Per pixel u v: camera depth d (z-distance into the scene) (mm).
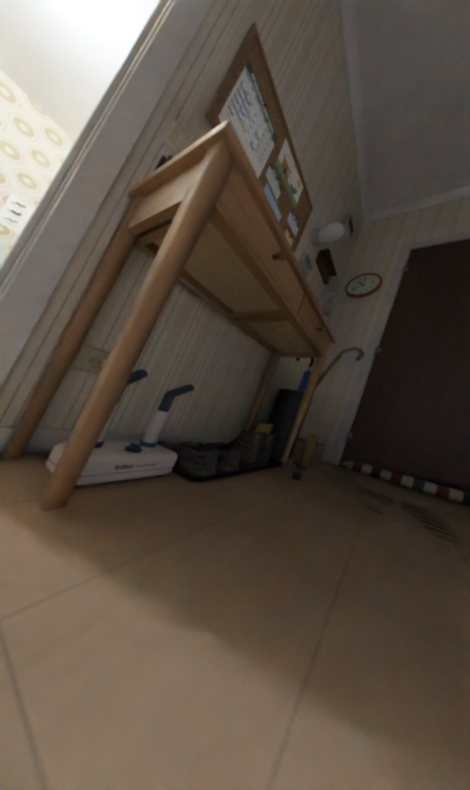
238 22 632
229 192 404
